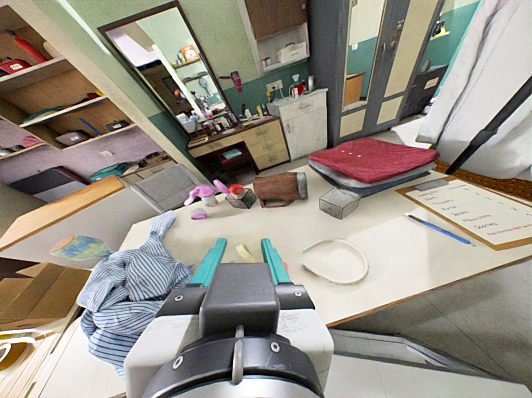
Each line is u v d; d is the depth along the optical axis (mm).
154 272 362
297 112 1607
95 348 295
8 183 1672
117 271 366
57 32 800
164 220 669
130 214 1187
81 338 375
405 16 1178
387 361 313
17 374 574
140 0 1092
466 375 274
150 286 340
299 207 517
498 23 374
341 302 294
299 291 92
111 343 301
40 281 691
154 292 336
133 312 293
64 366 338
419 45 1352
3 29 1016
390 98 1674
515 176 480
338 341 614
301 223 463
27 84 1239
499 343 588
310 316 74
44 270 715
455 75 462
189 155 1647
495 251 291
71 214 974
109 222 1115
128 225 1210
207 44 1336
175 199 913
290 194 474
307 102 1555
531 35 336
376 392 284
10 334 649
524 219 314
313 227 441
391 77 1502
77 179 1829
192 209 684
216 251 156
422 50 1391
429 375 283
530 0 317
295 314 75
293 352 54
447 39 1794
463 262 291
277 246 425
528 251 278
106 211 1076
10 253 857
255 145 1773
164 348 56
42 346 631
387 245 350
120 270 371
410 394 274
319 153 618
